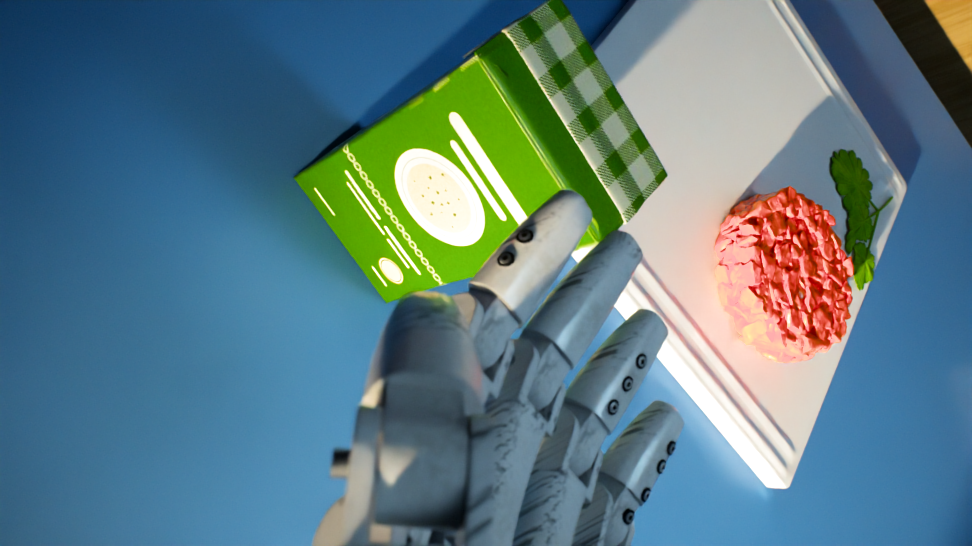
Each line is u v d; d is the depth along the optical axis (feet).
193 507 0.875
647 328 0.608
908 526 1.675
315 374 0.981
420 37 1.159
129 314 0.871
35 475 0.796
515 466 0.504
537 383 0.543
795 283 1.375
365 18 1.110
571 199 0.541
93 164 0.875
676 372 1.326
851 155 1.701
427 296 0.360
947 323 1.917
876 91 1.907
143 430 0.859
